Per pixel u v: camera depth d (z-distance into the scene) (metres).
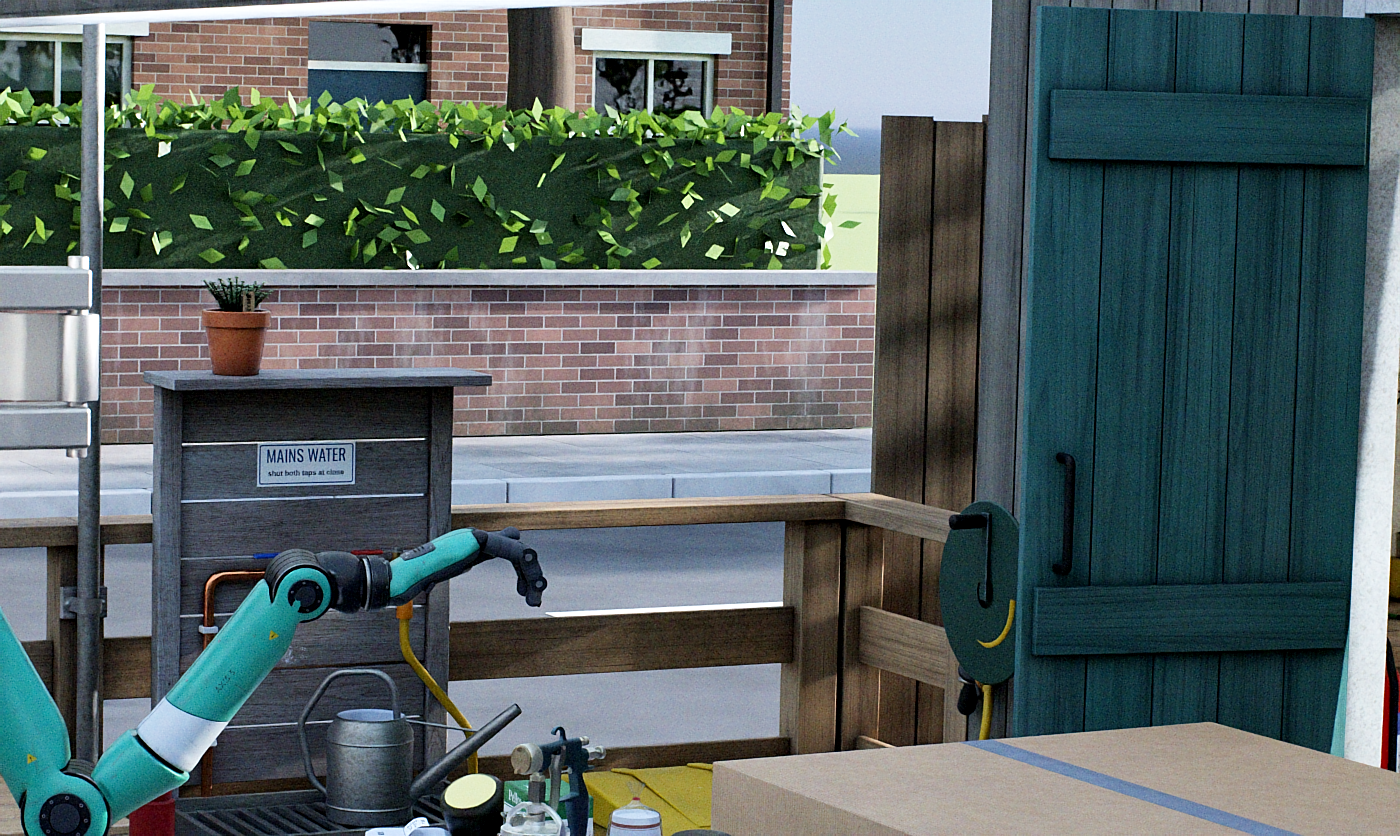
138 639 6.620
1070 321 5.502
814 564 7.224
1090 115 5.458
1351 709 5.752
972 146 7.416
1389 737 5.916
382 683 6.760
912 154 7.352
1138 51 5.492
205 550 6.573
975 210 7.434
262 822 6.482
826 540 7.231
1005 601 6.318
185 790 6.690
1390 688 5.909
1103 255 5.508
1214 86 5.534
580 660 7.041
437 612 6.781
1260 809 4.730
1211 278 5.564
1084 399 5.522
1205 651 5.602
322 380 6.476
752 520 7.126
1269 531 5.635
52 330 1.897
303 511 6.654
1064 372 5.508
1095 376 5.523
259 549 6.621
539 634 6.995
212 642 3.921
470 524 6.847
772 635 7.234
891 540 7.417
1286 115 5.552
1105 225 5.504
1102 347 5.522
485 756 6.976
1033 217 5.473
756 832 4.876
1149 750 5.155
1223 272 5.569
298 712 6.687
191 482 6.548
